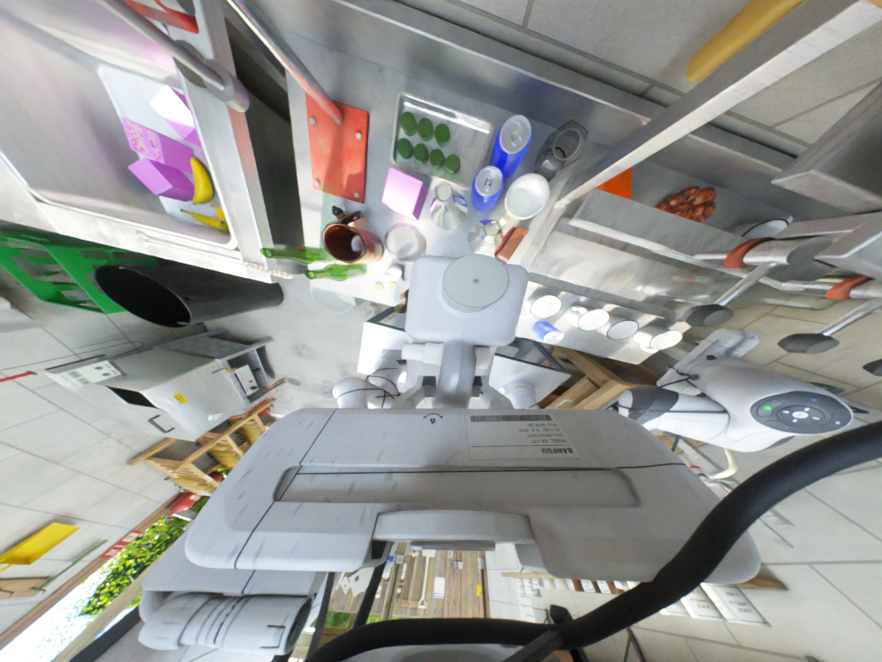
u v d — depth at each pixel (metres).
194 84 0.329
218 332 1.684
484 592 1.999
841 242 0.100
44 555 1.323
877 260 0.098
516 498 0.073
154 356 1.282
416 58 0.339
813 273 0.427
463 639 0.055
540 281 0.608
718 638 0.743
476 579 4.246
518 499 0.073
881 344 0.662
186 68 0.319
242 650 0.052
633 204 0.373
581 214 0.388
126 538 1.748
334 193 0.495
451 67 0.339
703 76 0.078
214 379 1.411
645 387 0.363
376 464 0.084
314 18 0.319
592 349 0.765
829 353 0.743
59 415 1.172
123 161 0.549
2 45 0.382
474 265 0.119
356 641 0.052
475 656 0.058
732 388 0.280
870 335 0.684
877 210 0.134
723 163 0.383
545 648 0.052
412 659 0.056
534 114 0.388
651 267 0.517
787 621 0.643
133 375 1.123
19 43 0.394
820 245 0.158
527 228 0.524
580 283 0.556
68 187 0.491
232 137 0.373
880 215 0.093
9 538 1.164
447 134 0.411
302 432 0.099
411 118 0.400
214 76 0.230
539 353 1.675
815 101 0.273
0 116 0.401
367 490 0.077
